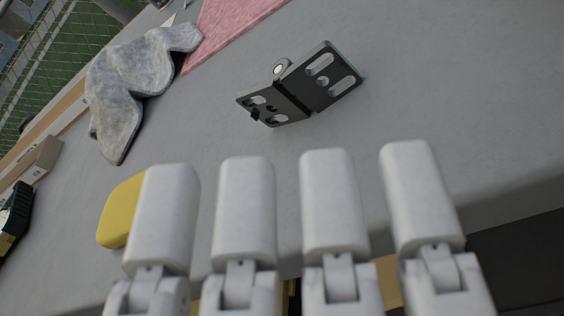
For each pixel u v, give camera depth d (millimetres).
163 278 90
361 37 313
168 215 97
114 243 392
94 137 609
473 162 201
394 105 256
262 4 457
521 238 579
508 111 201
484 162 197
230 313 78
